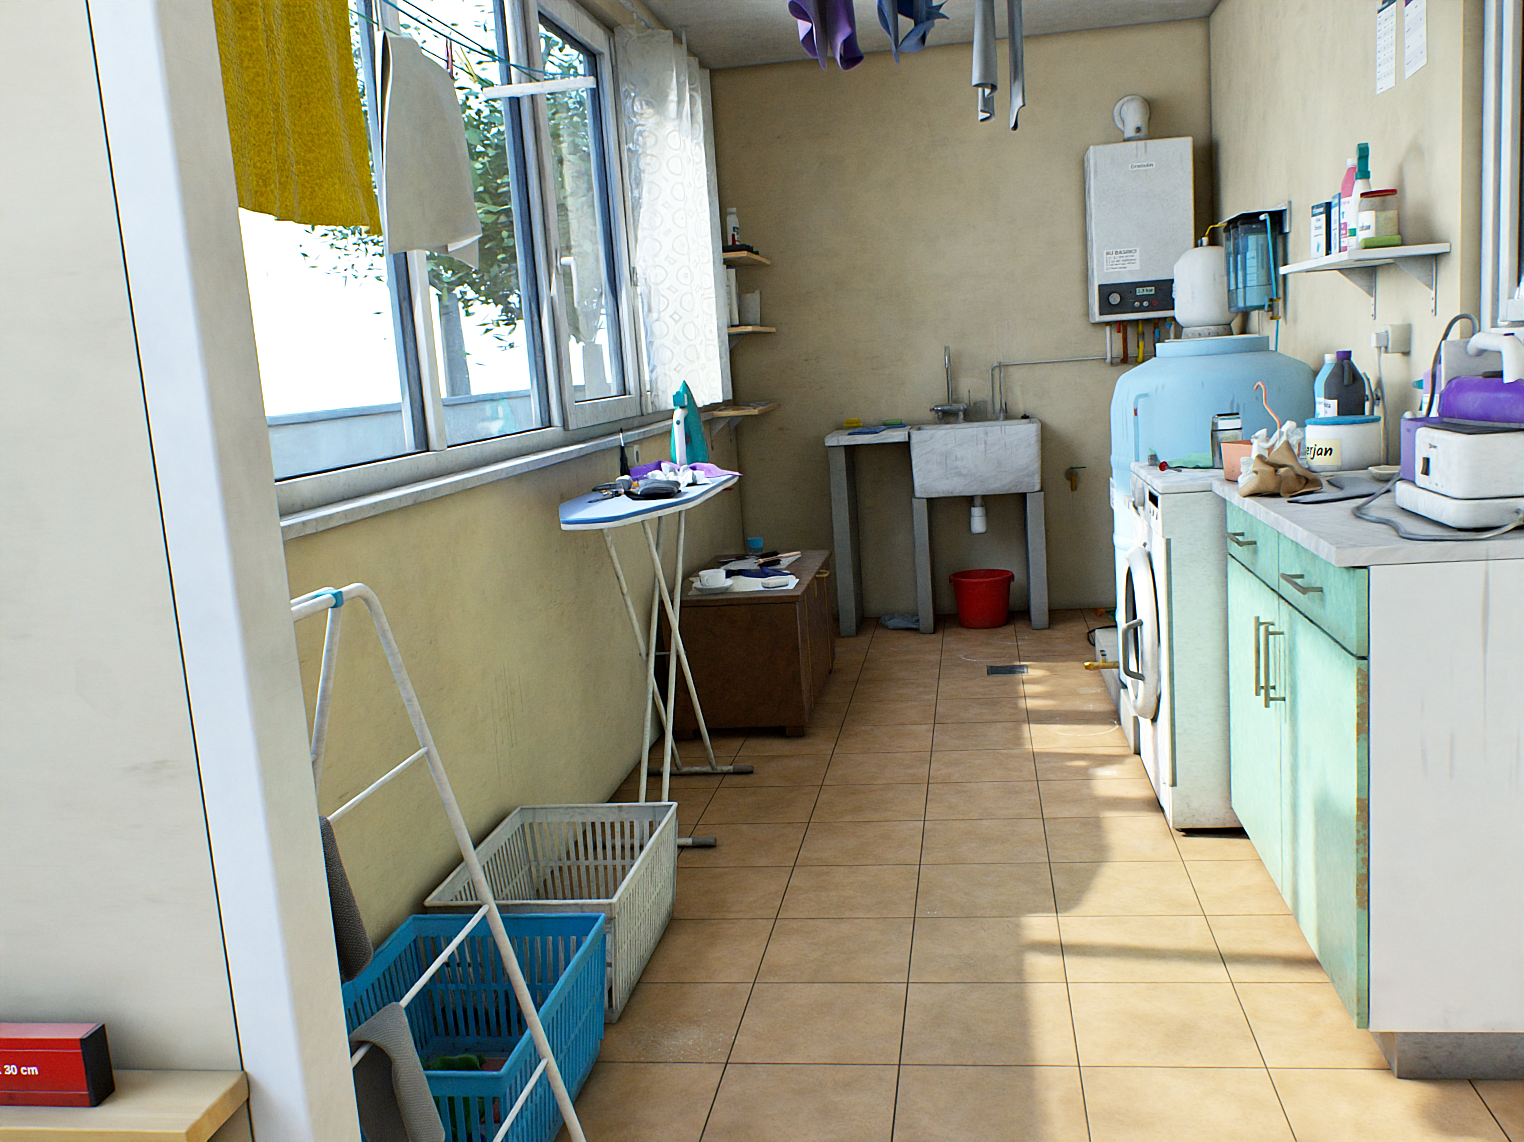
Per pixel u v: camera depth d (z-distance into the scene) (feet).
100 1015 3.089
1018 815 11.288
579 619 11.853
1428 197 9.830
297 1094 3.050
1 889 3.070
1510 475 6.678
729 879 10.351
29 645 2.953
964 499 19.649
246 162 5.085
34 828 3.030
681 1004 8.386
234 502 2.872
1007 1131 6.790
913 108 18.825
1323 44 12.468
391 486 8.569
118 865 3.015
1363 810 6.802
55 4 2.698
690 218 16.094
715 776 12.947
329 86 5.673
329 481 7.754
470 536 9.417
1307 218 13.353
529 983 8.207
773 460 19.955
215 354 2.826
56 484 2.877
